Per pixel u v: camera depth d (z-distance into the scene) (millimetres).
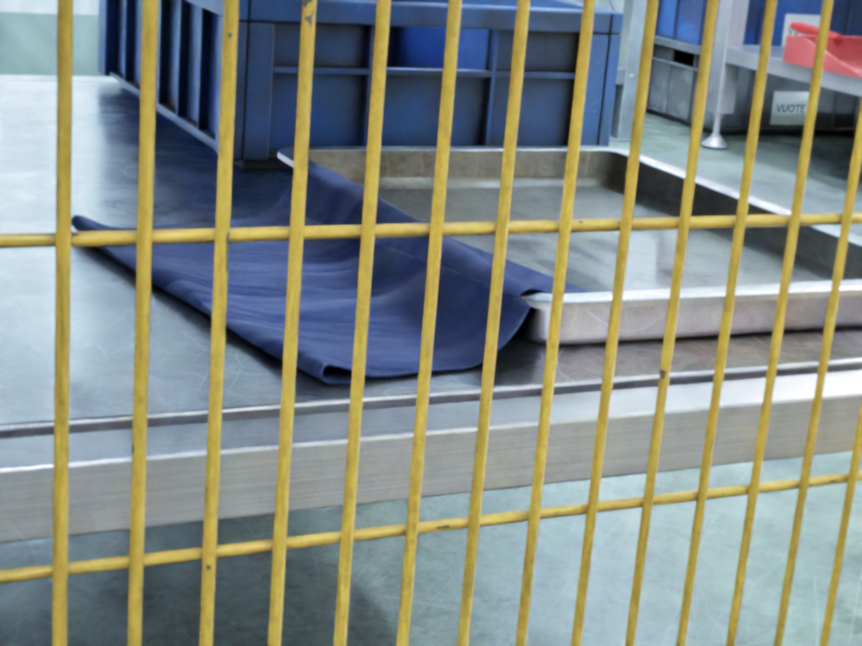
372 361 660
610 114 1134
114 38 1332
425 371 469
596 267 851
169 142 1123
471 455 605
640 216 991
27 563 1041
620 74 2912
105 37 1330
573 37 1114
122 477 544
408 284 751
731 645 559
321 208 874
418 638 984
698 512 534
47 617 972
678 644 549
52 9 2854
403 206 963
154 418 585
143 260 421
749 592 1089
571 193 472
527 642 991
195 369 638
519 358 689
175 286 731
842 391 684
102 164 1027
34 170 991
